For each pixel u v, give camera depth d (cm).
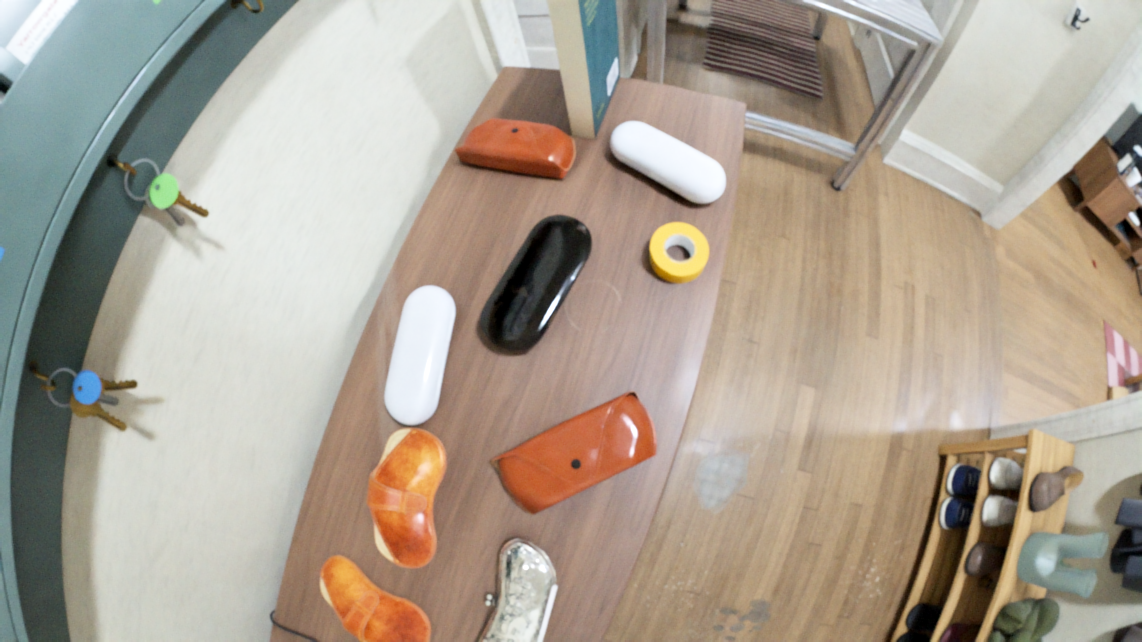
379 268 52.8
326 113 35.4
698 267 41.1
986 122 75.1
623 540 36.1
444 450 41.8
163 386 25.3
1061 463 39.8
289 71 28.9
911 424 95.1
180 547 27.0
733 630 88.7
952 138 92.7
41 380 12.8
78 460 16.4
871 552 85.9
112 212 17.1
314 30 29.2
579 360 42.7
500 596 34.3
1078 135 38.6
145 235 21.1
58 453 13.9
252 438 37.1
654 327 42.3
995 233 103.3
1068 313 79.9
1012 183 83.0
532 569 34.3
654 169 44.9
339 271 45.5
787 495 99.2
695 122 49.8
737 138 47.9
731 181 46.1
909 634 65.1
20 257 8.3
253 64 25.0
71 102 8.8
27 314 9.2
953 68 69.6
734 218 129.1
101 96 10.5
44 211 9.3
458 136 60.6
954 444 81.6
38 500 11.2
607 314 43.7
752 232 126.4
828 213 123.0
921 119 96.5
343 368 50.8
